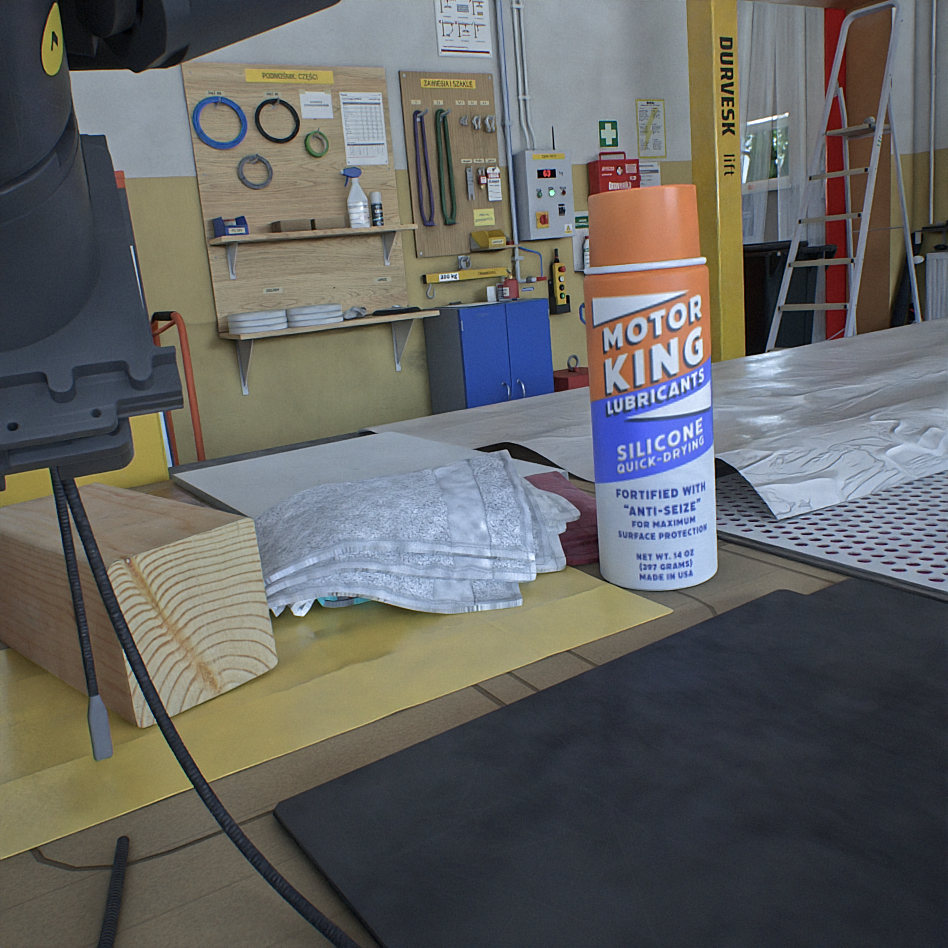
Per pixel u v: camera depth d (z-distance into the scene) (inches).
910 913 11.41
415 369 172.91
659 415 22.54
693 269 22.18
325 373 163.42
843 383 48.75
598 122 187.65
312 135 154.13
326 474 39.64
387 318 154.37
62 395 9.16
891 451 31.55
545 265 185.49
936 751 14.84
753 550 26.00
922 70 237.11
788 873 12.33
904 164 242.02
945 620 19.97
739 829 13.35
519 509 25.12
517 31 174.91
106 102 138.87
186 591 19.00
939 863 12.25
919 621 20.04
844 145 215.50
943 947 10.82
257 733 18.03
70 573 16.47
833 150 247.98
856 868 12.30
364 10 158.37
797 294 225.07
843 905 11.65
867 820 13.28
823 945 11.03
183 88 144.43
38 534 20.53
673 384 22.41
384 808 14.72
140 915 13.10
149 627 18.46
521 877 12.76
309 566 22.83
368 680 19.81
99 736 17.06
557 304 185.91
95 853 14.67
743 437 40.24
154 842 14.82
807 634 19.64
